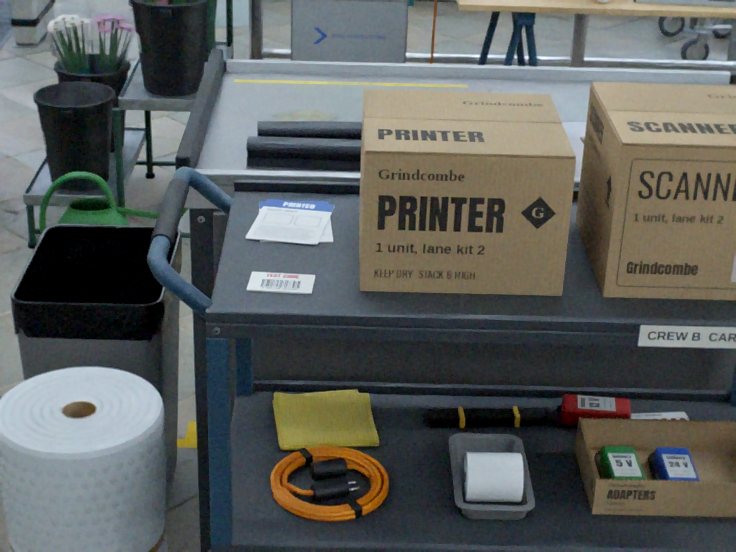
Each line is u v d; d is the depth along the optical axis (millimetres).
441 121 1798
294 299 1750
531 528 1918
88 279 2824
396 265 1762
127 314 2465
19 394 2260
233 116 2492
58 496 2139
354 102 2585
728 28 5792
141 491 2203
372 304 1745
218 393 1730
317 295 1763
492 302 1761
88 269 2814
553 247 1753
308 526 1905
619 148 1703
